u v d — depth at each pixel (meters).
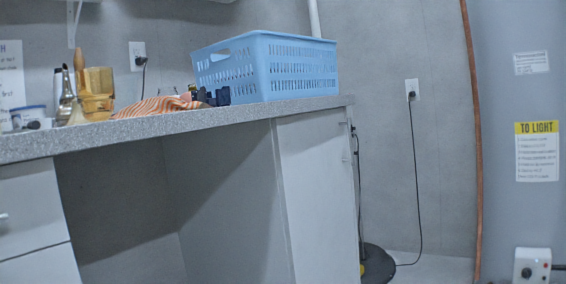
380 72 1.769
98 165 1.072
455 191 1.592
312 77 1.064
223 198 1.091
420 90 1.647
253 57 0.892
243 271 1.086
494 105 1.040
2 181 0.405
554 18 0.848
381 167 1.838
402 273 1.569
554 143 0.892
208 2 1.489
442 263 1.581
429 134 1.647
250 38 0.885
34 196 0.444
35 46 0.904
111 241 1.084
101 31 1.090
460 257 1.597
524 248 0.966
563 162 0.885
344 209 1.187
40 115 0.813
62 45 0.977
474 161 1.516
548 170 0.908
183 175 1.216
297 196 0.973
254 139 0.969
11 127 0.842
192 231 1.236
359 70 1.843
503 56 0.974
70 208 0.980
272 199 0.958
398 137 1.755
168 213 1.283
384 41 1.728
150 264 1.197
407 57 1.664
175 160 1.235
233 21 1.611
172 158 1.247
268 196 0.966
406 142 1.730
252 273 1.059
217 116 0.703
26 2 0.870
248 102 0.937
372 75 1.800
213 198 1.124
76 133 0.472
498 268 1.064
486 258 1.131
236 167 1.032
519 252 0.951
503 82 0.990
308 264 1.001
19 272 0.408
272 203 0.960
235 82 0.953
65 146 0.457
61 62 0.976
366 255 1.717
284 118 0.943
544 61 0.879
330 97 1.065
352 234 1.230
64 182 0.971
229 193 1.069
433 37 1.563
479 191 1.082
